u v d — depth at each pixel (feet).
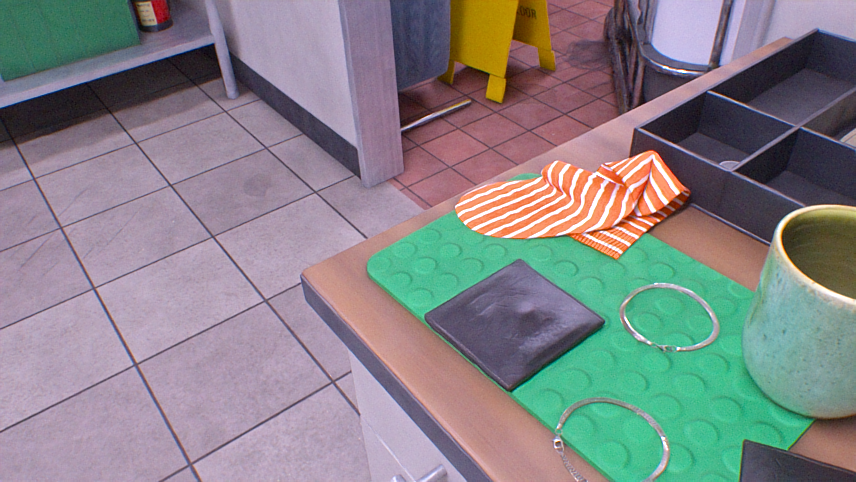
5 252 5.740
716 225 1.716
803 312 1.100
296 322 4.959
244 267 5.450
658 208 1.701
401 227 1.769
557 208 1.747
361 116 5.751
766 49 2.457
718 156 1.927
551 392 1.328
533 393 1.329
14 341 4.945
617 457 1.214
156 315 5.081
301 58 6.280
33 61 6.607
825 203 1.742
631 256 1.619
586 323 1.434
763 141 1.872
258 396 4.462
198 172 6.541
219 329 4.941
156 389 4.546
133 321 5.044
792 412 1.265
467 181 6.217
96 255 5.653
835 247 1.253
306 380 4.545
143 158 6.782
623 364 1.373
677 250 1.628
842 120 1.953
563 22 8.855
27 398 4.539
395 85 5.806
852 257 1.250
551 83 7.588
